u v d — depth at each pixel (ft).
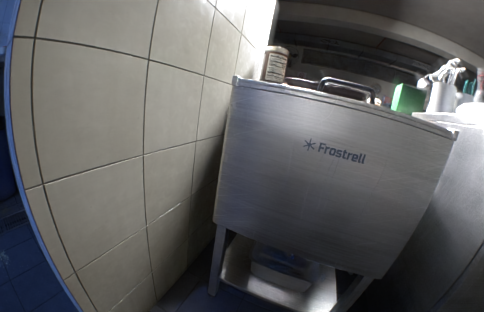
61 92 0.615
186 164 1.755
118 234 1.128
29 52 0.425
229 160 1.413
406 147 0.937
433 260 0.992
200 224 2.435
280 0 9.441
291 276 1.679
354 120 1.030
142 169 1.234
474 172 0.823
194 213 2.184
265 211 1.397
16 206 2.176
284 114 1.183
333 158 1.127
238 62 2.181
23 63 0.417
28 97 0.481
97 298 0.971
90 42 0.661
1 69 2.270
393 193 1.019
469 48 5.640
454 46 6.218
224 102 2.146
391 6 6.498
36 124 0.543
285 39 14.542
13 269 1.222
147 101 1.118
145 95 1.091
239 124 1.316
